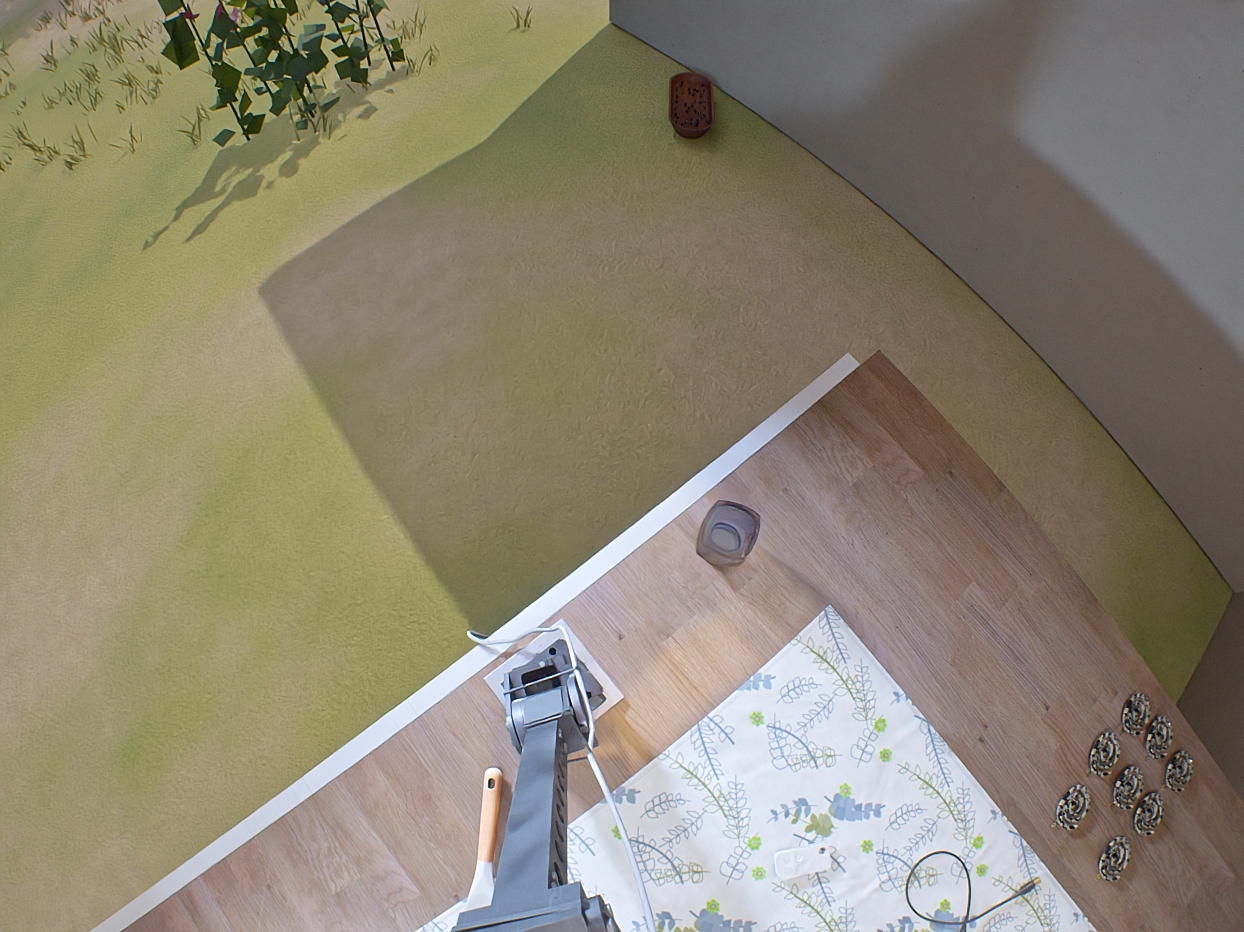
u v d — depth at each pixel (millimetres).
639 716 751
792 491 854
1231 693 1304
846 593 804
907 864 673
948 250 1999
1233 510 1480
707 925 654
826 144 2140
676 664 774
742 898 666
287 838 681
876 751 729
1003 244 1770
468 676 769
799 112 2130
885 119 1829
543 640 774
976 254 1898
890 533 832
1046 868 656
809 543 828
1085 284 1580
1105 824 672
